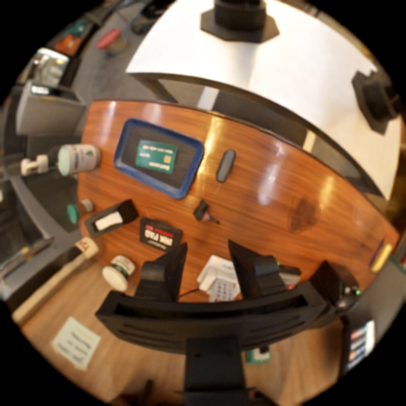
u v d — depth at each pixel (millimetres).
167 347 61
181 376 160
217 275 283
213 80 223
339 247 258
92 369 84
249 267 98
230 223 282
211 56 200
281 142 222
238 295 344
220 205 274
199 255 317
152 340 57
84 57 825
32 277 162
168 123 242
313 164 221
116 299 67
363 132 178
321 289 231
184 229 302
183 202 284
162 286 83
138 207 304
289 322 52
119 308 64
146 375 137
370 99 115
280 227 269
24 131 485
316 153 943
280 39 150
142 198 296
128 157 268
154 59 213
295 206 251
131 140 256
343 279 191
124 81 969
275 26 128
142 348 208
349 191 216
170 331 50
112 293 71
